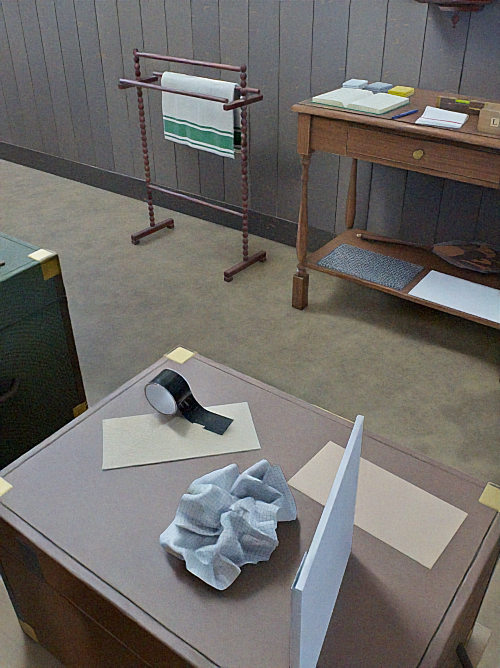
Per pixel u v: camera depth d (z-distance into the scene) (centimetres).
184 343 225.2
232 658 65.9
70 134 348.9
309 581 50.5
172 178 316.8
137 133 317.0
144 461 89.9
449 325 234.1
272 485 81.1
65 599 81.5
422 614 69.9
